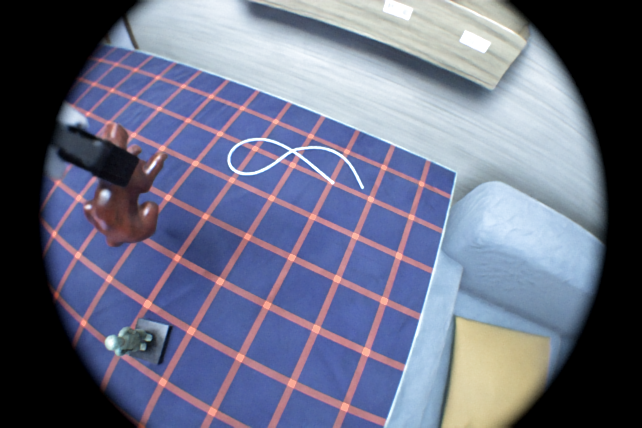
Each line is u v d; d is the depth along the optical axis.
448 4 0.353
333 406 0.331
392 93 0.608
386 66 0.554
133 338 0.292
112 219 0.222
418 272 0.427
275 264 0.406
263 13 0.555
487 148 0.614
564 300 0.624
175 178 0.449
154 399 0.305
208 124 0.508
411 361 0.599
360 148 0.524
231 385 0.328
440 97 0.560
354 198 0.473
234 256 0.404
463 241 0.639
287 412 0.322
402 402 0.554
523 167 0.606
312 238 0.431
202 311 0.364
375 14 0.418
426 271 0.429
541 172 0.589
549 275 0.565
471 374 0.625
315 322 0.377
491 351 0.651
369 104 0.666
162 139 0.482
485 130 0.575
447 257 0.722
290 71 0.679
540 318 0.797
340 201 0.467
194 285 0.378
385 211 0.469
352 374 0.352
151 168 0.246
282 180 0.472
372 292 0.404
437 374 0.702
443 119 0.605
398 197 0.484
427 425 0.639
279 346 0.357
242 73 0.757
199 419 0.304
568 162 0.525
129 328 0.290
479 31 0.366
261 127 0.519
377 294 0.404
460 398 0.605
